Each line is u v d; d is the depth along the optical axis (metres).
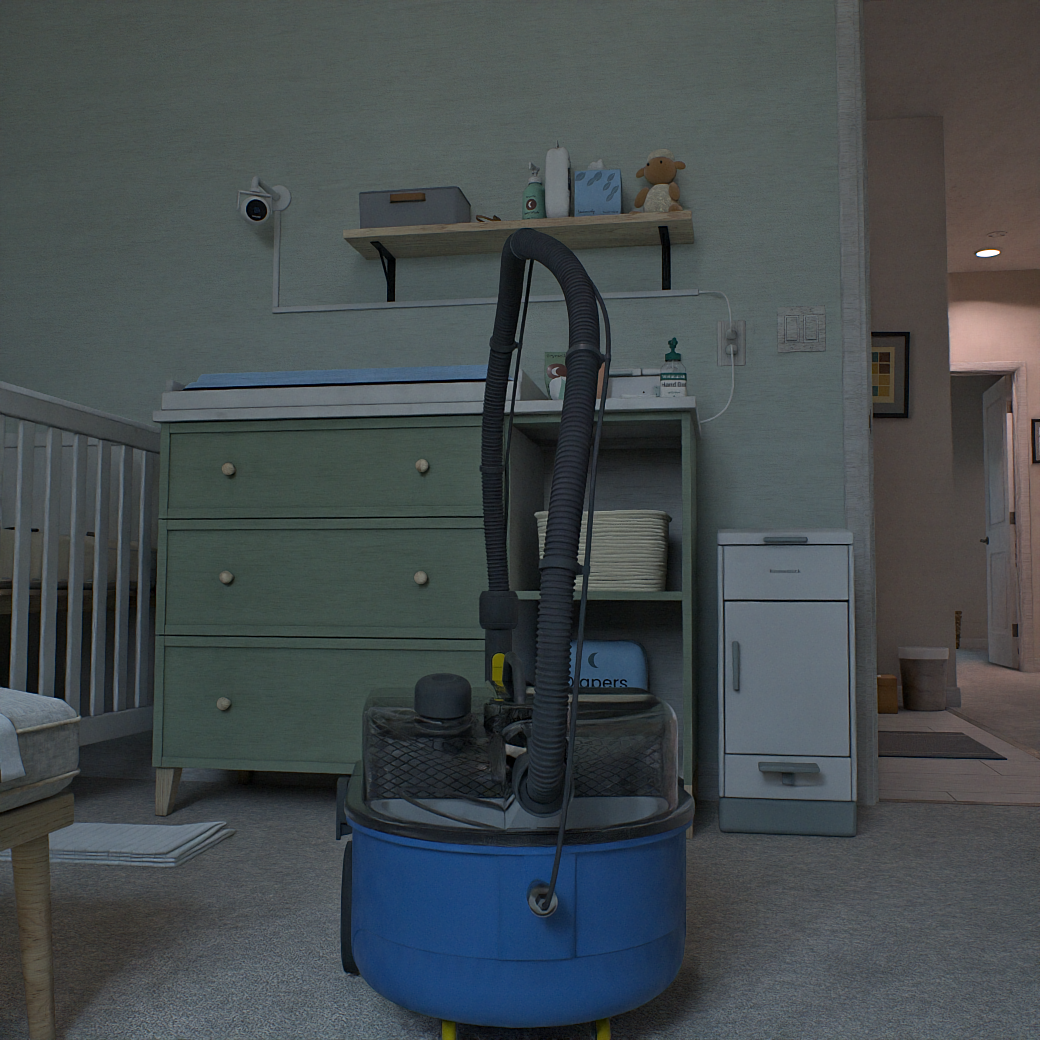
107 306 3.159
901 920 1.731
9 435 3.087
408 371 2.512
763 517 2.797
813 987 1.432
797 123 2.849
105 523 2.623
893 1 4.290
